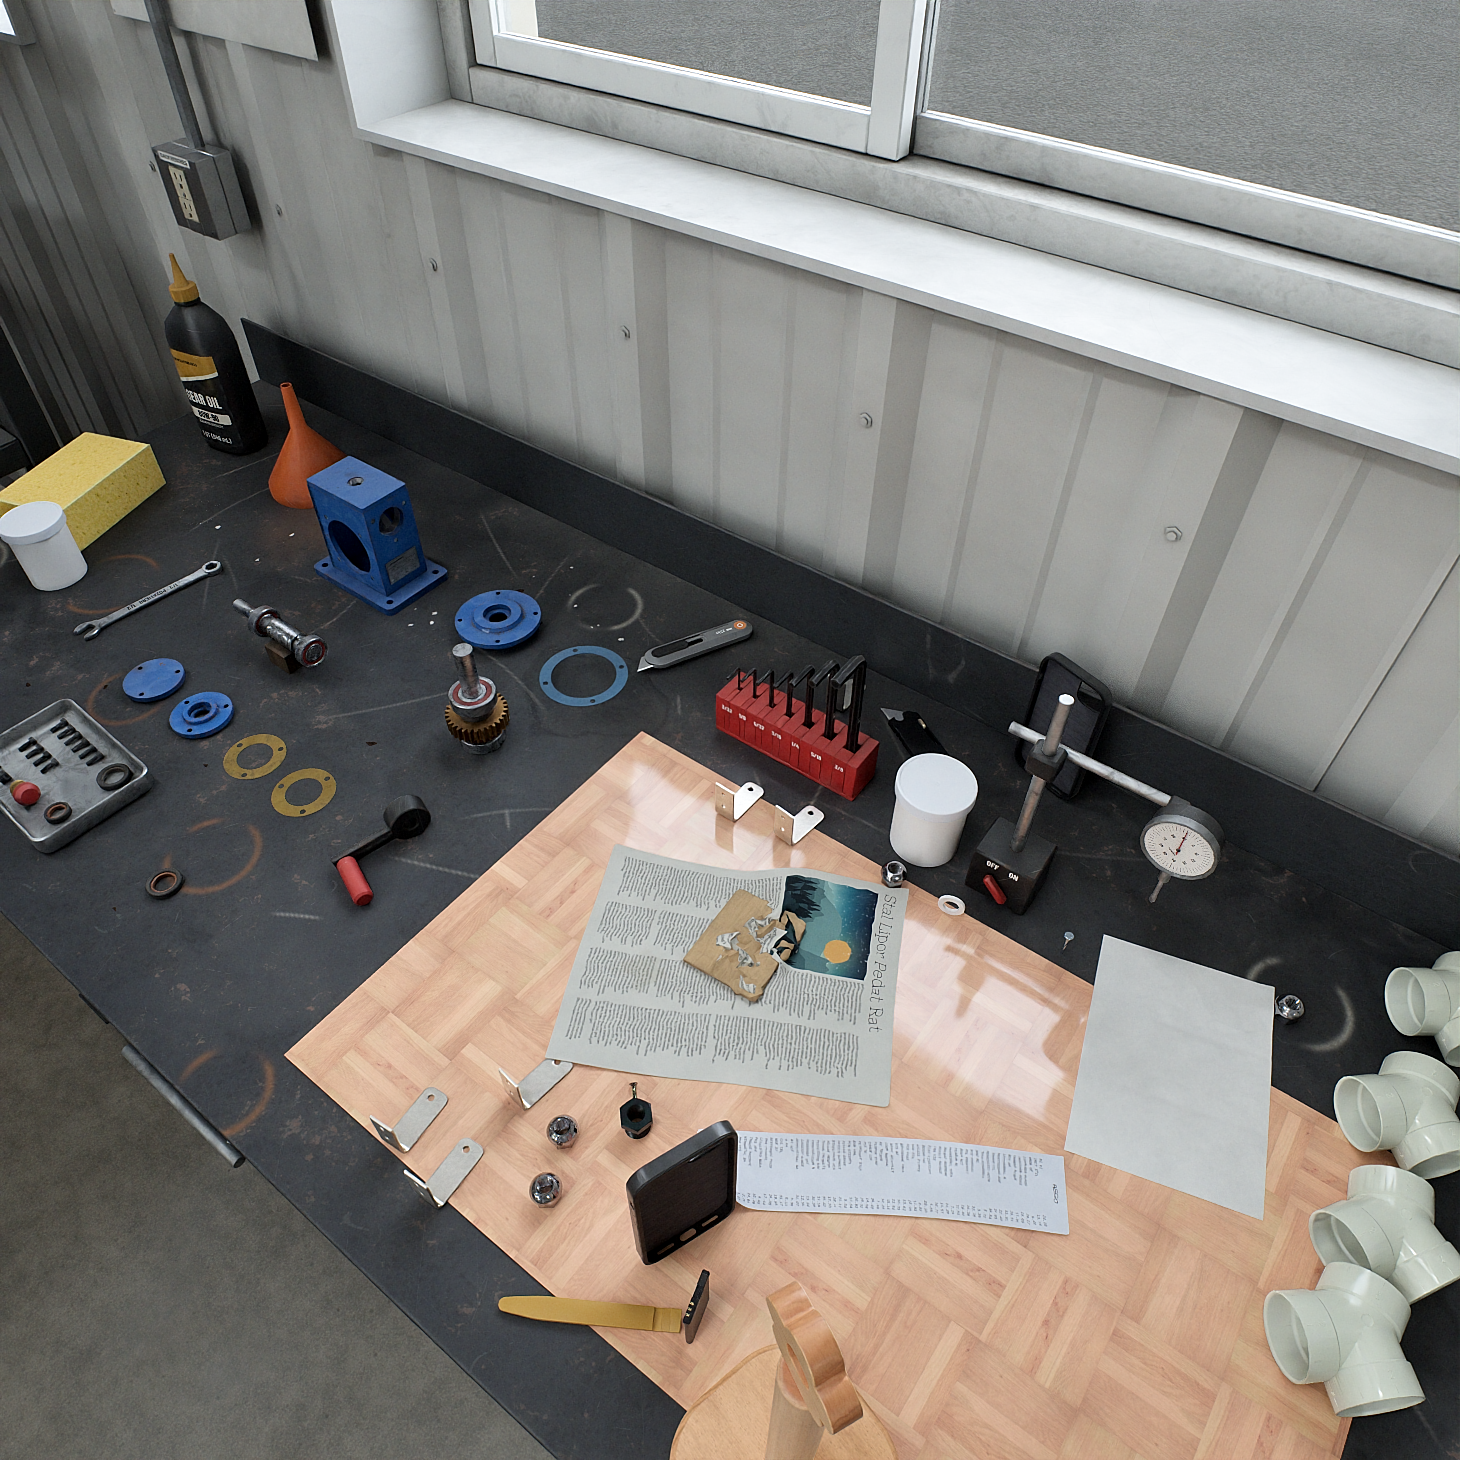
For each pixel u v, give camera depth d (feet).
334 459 4.538
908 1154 2.595
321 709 3.669
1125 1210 2.503
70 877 3.156
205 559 4.266
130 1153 5.351
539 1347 2.291
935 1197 2.522
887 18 3.009
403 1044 2.788
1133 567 3.043
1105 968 2.974
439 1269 2.401
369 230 4.326
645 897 3.125
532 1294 2.367
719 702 3.520
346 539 4.158
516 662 3.848
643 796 3.402
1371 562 2.666
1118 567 3.110
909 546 3.576
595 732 3.605
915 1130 2.640
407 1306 2.344
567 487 4.293
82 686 3.739
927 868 3.217
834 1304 2.355
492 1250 2.432
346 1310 4.855
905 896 3.131
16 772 3.431
